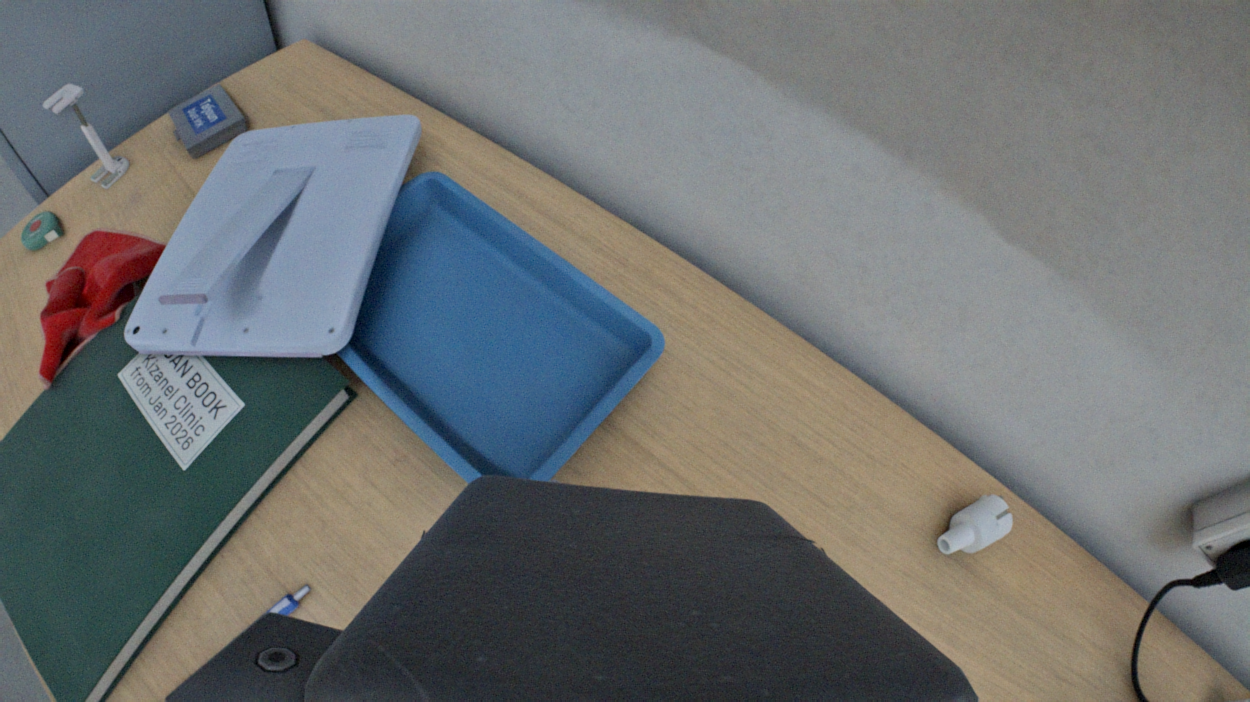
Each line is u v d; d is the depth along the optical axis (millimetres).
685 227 428
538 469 283
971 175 256
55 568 183
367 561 265
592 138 417
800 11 251
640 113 370
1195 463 250
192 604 222
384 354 331
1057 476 350
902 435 383
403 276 366
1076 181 216
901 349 377
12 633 618
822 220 344
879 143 280
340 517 275
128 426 243
